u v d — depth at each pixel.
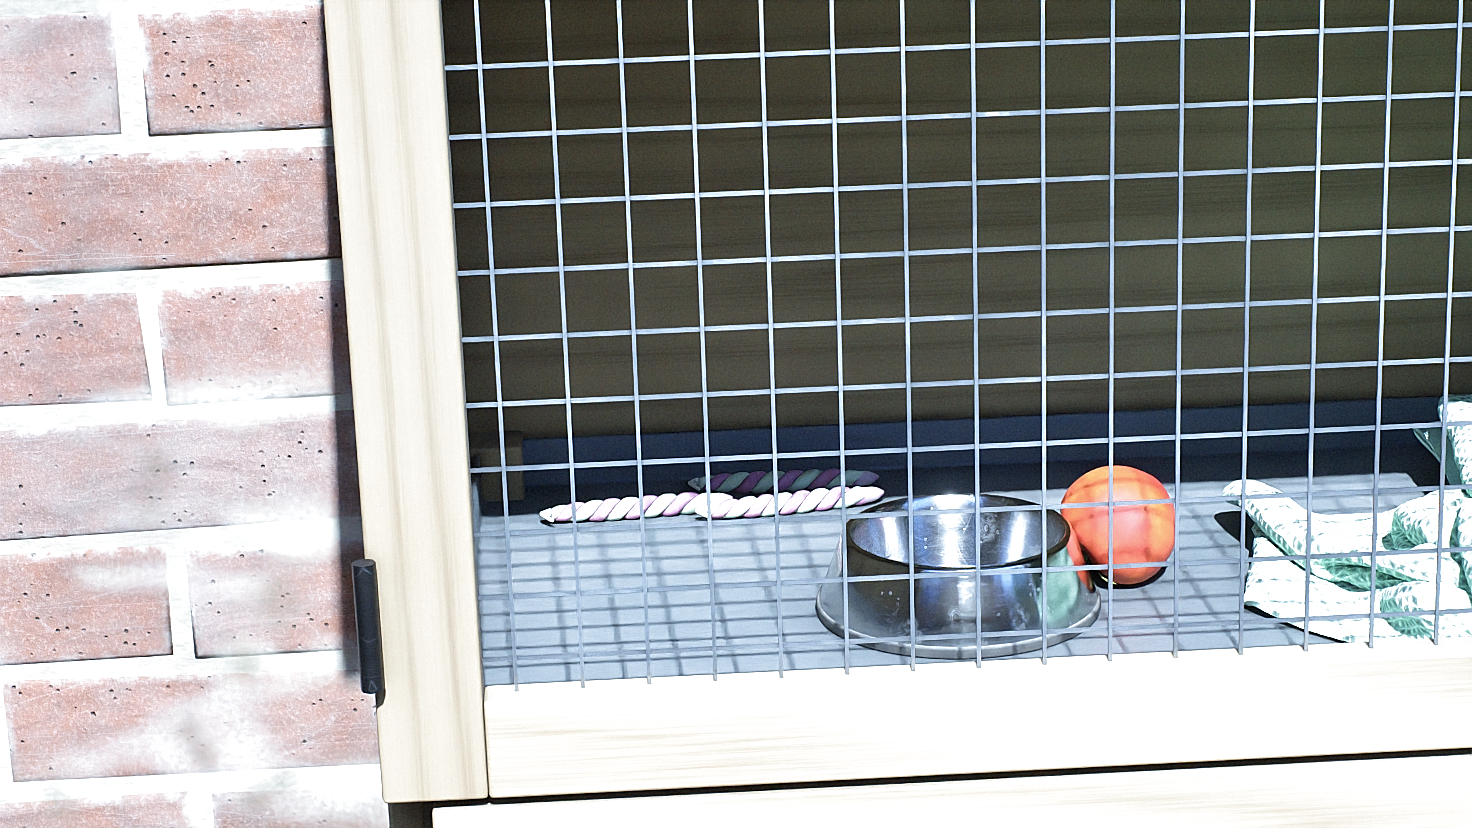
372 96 1.056
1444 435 1.123
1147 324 1.601
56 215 1.619
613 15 1.538
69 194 1.616
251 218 1.625
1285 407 1.610
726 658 1.359
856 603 1.372
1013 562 1.355
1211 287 1.597
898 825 1.151
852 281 1.586
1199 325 1.603
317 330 1.646
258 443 1.665
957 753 1.141
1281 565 1.415
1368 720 1.146
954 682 1.133
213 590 1.687
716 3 1.539
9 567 1.678
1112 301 1.101
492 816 1.141
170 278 1.636
